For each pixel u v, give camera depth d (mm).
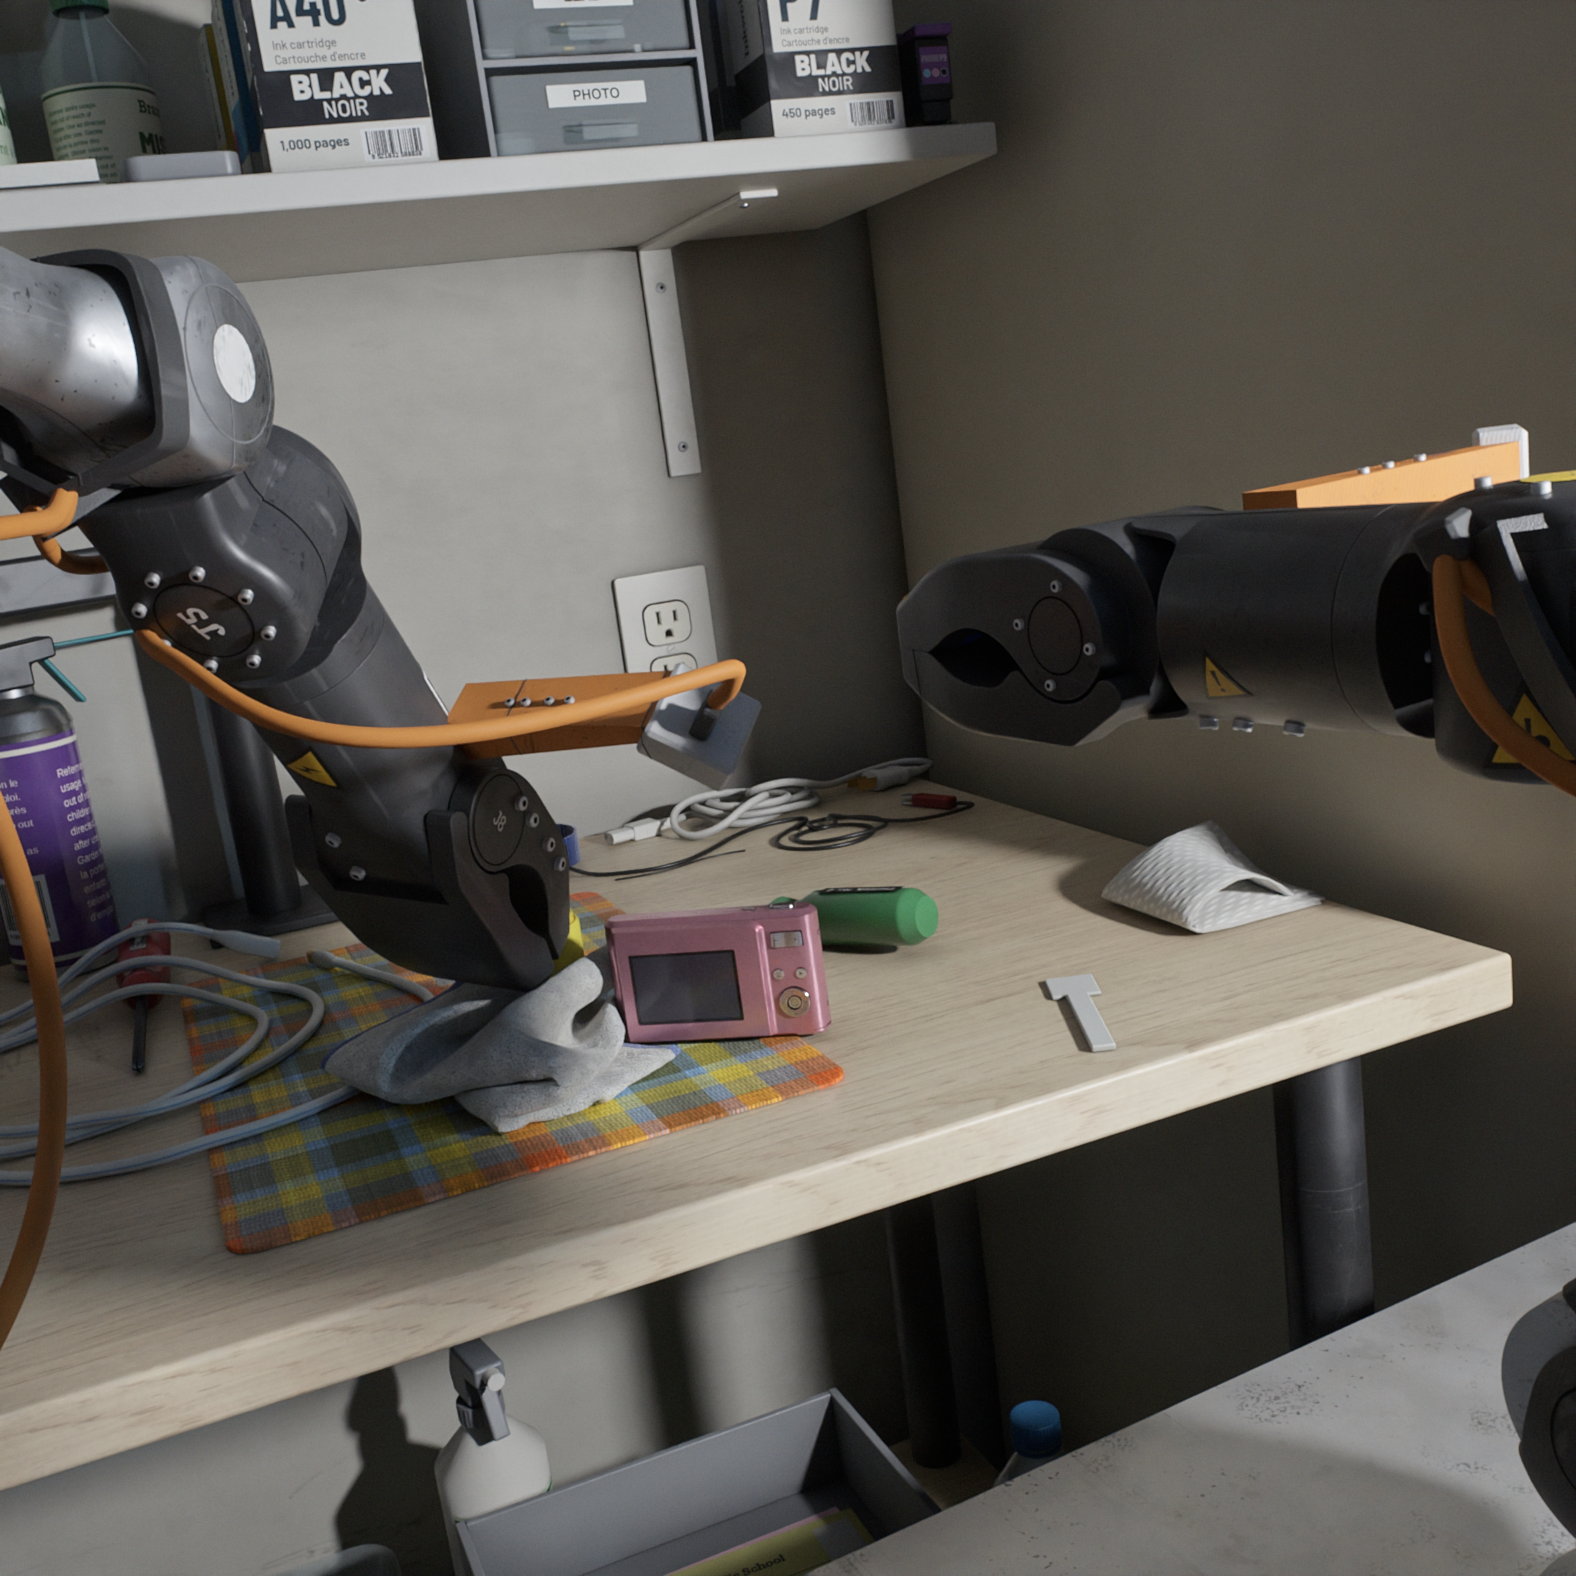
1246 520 483
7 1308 396
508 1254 561
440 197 841
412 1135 671
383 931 695
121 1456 1139
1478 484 421
